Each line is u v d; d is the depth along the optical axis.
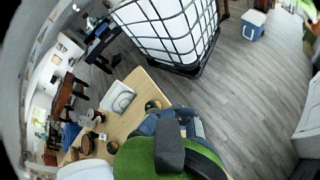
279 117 0.761
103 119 0.528
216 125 1.107
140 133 0.092
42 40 1.063
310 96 0.430
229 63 1.321
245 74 1.166
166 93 1.541
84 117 0.511
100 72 2.711
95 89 2.472
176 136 0.051
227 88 1.213
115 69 2.378
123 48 2.662
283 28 0.992
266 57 1.081
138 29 1.001
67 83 1.832
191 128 0.115
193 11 0.770
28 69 1.012
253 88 1.057
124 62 2.325
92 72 3.028
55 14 0.962
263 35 1.201
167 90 1.554
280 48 0.978
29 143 1.411
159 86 1.639
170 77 1.624
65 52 4.139
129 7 0.749
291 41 0.852
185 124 0.151
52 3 0.596
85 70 3.522
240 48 1.325
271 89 0.927
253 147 0.812
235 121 1.028
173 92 1.502
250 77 1.121
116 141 0.469
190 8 0.720
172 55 1.181
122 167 0.055
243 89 1.116
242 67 1.216
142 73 0.575
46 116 3.605
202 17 0.935
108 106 0.440
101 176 0.252
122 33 3.251
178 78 1.560
